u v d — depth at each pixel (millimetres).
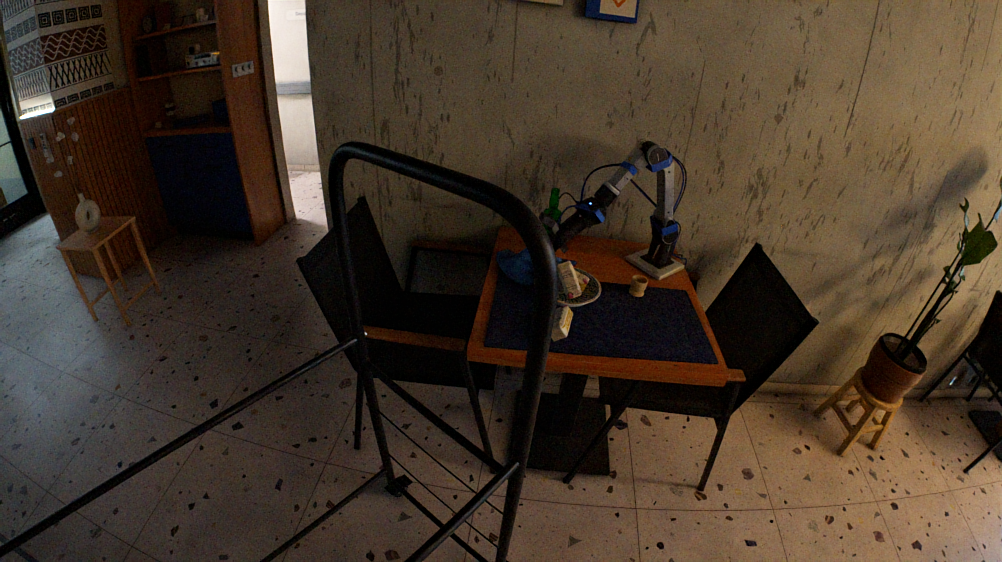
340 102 1392
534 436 1652
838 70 1069
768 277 1276
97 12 1758
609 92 1268
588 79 1255
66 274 2382
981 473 1292
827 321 1620
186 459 1398
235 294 2342
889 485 1362
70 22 1588
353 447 1568
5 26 1349
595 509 1402
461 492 1445
